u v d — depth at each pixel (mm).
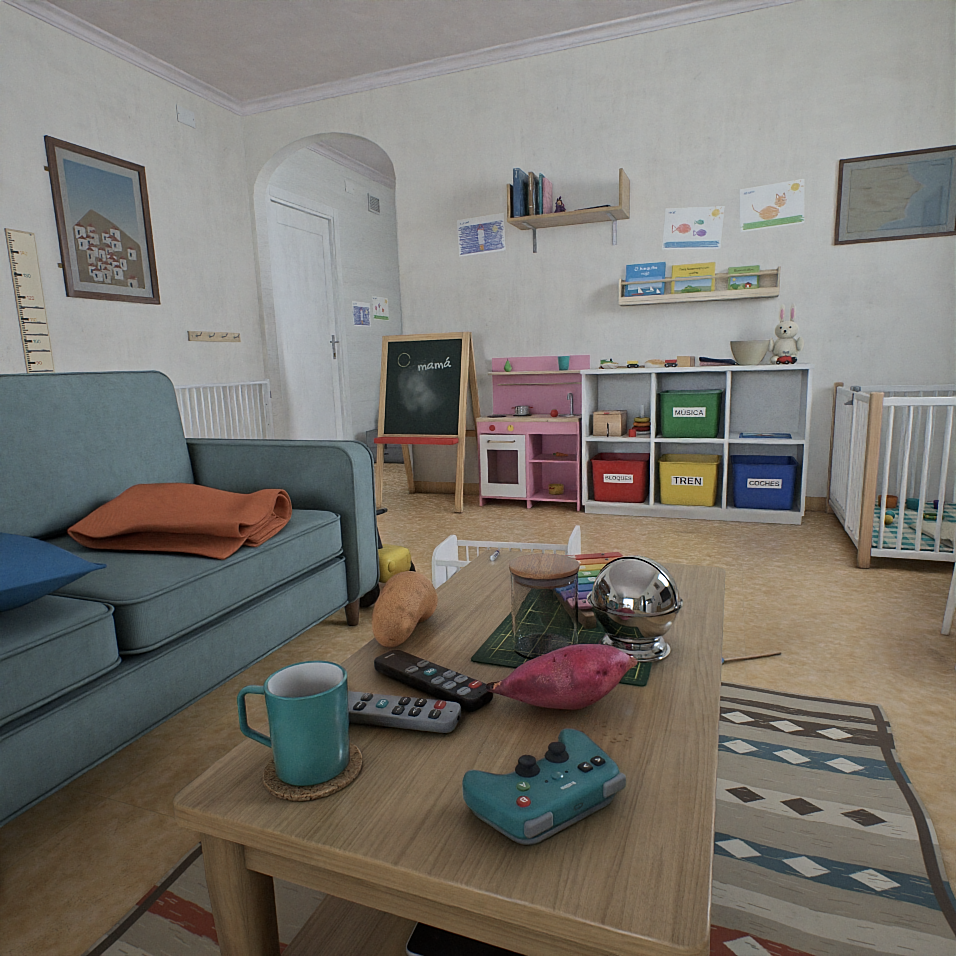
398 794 631
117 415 1881
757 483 3238
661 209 3491
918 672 1707
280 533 1729
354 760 678
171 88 3774
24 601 1094
